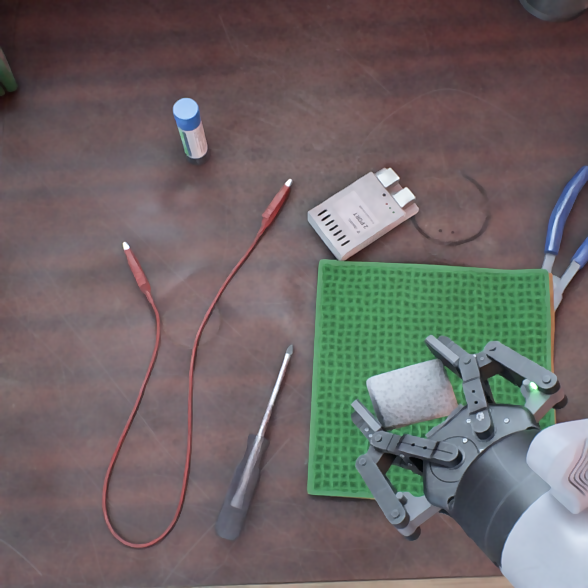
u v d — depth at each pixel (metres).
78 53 0.839
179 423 0.707
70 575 0.664
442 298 0.741
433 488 0.434
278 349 0.730
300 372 0.723
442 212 0.777
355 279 0.747
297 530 0.677
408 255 0.762
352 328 0.730
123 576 0.664
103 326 0.737
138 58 0.837
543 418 0.702
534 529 0.360
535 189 0.786
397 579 0.664
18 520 0.679
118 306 0.744
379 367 0.717
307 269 0.757
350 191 0.761
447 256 0.762
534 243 0.766
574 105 0.818
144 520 0.679
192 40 0.845
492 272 0.750
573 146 0.802
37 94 0.822
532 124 0.811
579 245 0.766
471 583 0.662
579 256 0.747
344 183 0.788
